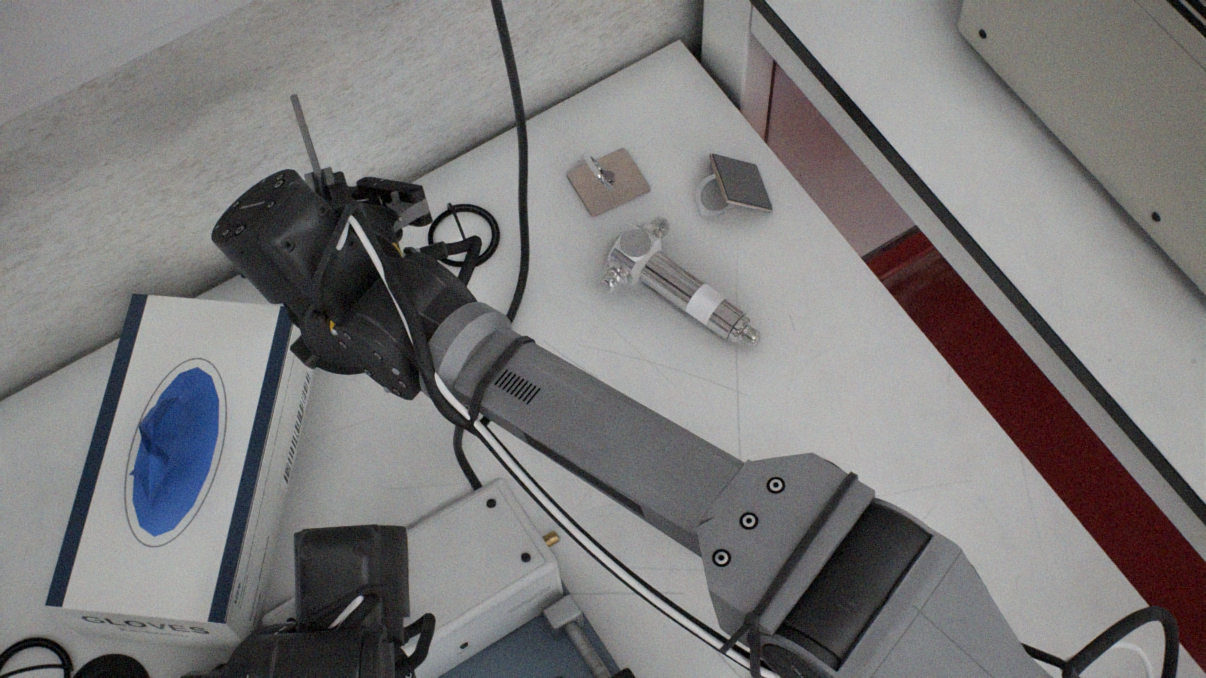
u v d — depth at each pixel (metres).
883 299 1.157
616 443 0.712
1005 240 1.005
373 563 0.755
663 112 1.239
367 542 0.755
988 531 1.071
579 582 1.062
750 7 1.138
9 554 1.082
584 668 1.007
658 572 1.064
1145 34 0.884
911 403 1.117
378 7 1.037
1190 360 0.963
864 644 0.646
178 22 0.837
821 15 1.093
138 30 0.823
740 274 1.169
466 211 1.200
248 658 0.810
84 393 1.138
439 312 0.769
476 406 0.747
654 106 1.242
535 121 1.238
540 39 1.171
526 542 0.966
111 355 1.152
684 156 1.219
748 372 1.132
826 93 1.099
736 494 0.684
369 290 0.786
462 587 0.953
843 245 1.179
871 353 1.136
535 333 1.151
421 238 1.191
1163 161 0.931
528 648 1.014
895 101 1.058
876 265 1.973
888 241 1.713
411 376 0.769
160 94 0.984
